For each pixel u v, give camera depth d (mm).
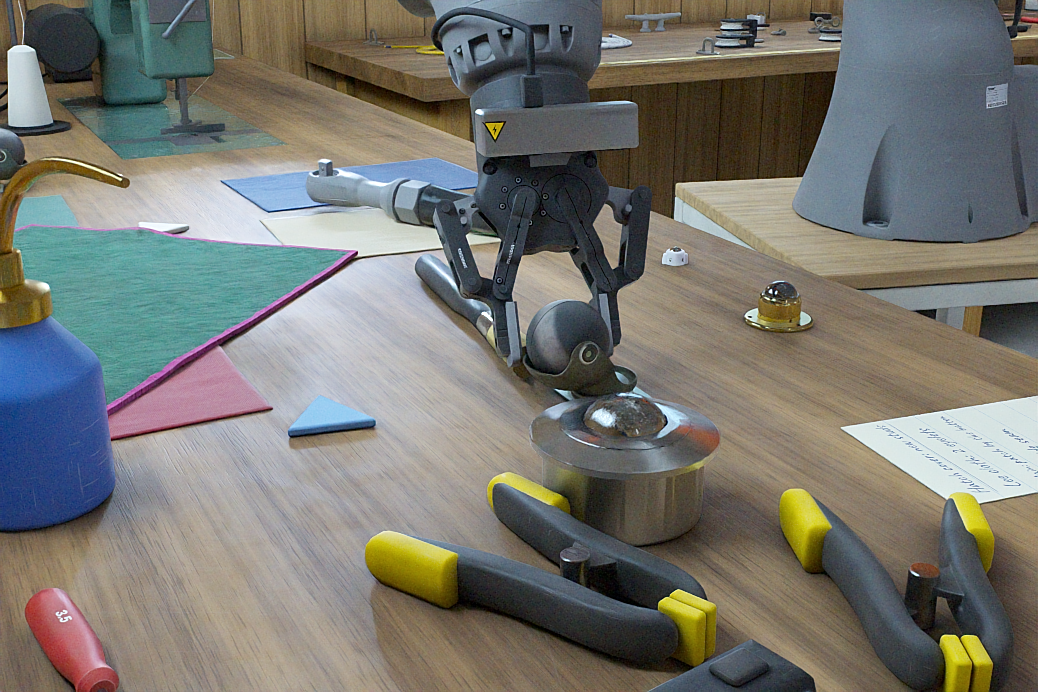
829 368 796
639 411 581
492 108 696
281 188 1284
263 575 551
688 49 2497
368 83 2506
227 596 534
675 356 817
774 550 573
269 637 504
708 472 651
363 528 592
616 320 748
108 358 797
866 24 1202
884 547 576
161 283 951
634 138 692
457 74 761
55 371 578
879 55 1187
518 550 573
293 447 680
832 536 542
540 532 559
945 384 770
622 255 770
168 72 1516
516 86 731
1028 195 1245
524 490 581
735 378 779
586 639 490
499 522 598
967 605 492
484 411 728
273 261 1014
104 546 575
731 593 537
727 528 593
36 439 574
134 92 1797
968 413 724
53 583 544
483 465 659
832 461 664
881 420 717
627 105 687
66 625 481
